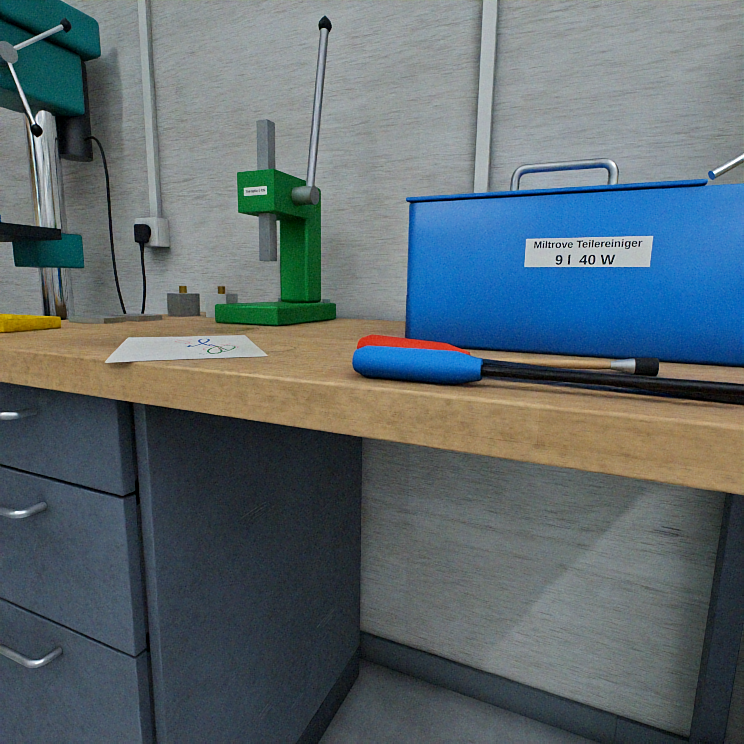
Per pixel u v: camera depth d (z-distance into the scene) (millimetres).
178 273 1297
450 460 1062
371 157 1032
